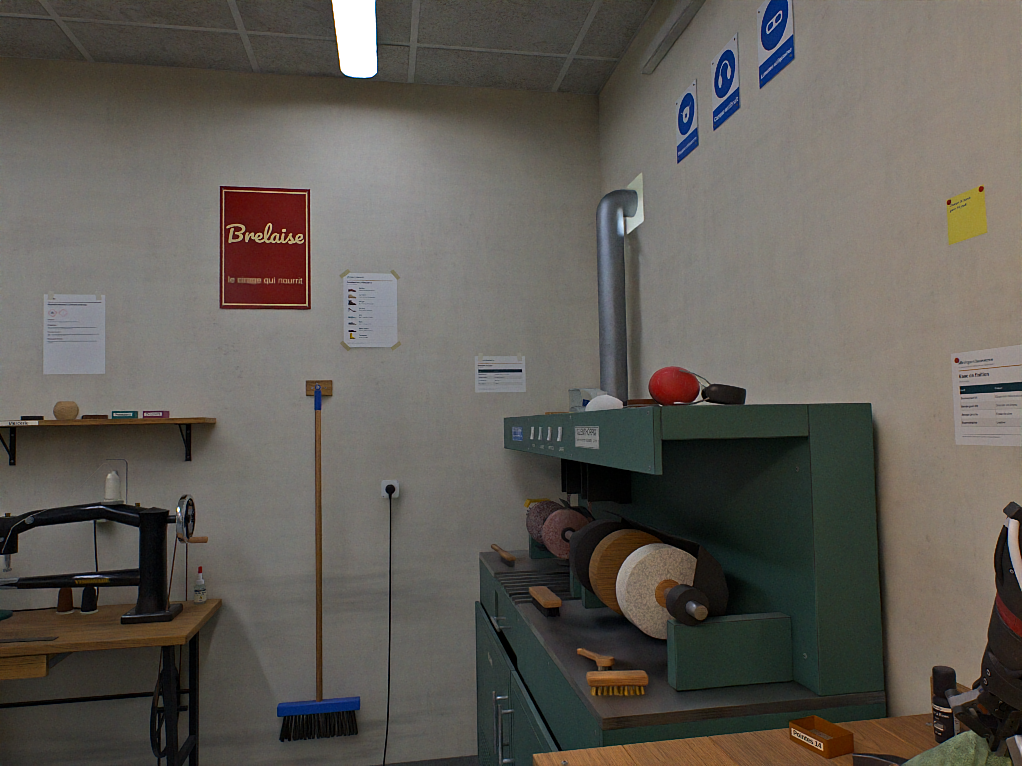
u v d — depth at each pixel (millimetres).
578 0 2360
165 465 2670
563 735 1450
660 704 1238
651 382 1409
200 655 2656
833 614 1268
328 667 2733
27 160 2644
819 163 1509
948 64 1162
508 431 2689
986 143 1090
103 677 2594
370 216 2855
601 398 1889
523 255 2957
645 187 2515
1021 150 1031
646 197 2506
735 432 1255
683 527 1826
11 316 2606
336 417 2789
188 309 2715
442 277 2892
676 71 2239
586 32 2561
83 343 2643
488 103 2966
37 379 2610
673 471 1887
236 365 2734
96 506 2379
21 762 2533
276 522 2728
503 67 2793
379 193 2866
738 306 1861
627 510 2251
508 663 2017
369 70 2619
